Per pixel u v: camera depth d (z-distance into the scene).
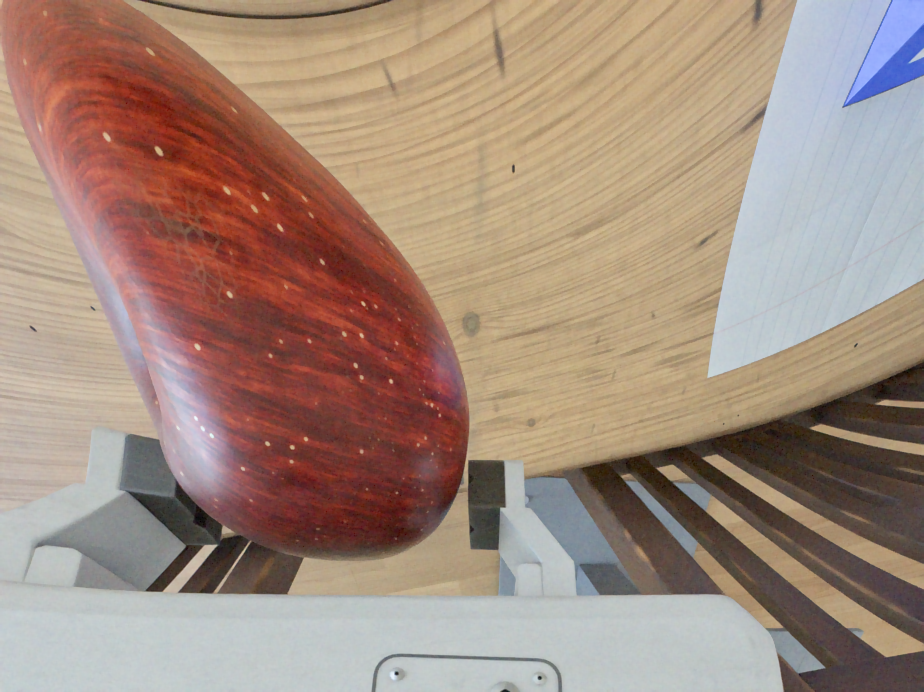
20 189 0.356
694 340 0.395
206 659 0.095
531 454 0.424
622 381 0.402
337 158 0.344
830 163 0.372
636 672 0.099
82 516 0.114
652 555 0.381
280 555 0.466
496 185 0.350
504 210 0.354
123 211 0.085
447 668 0.097
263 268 0.086
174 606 0.099
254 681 0.094
